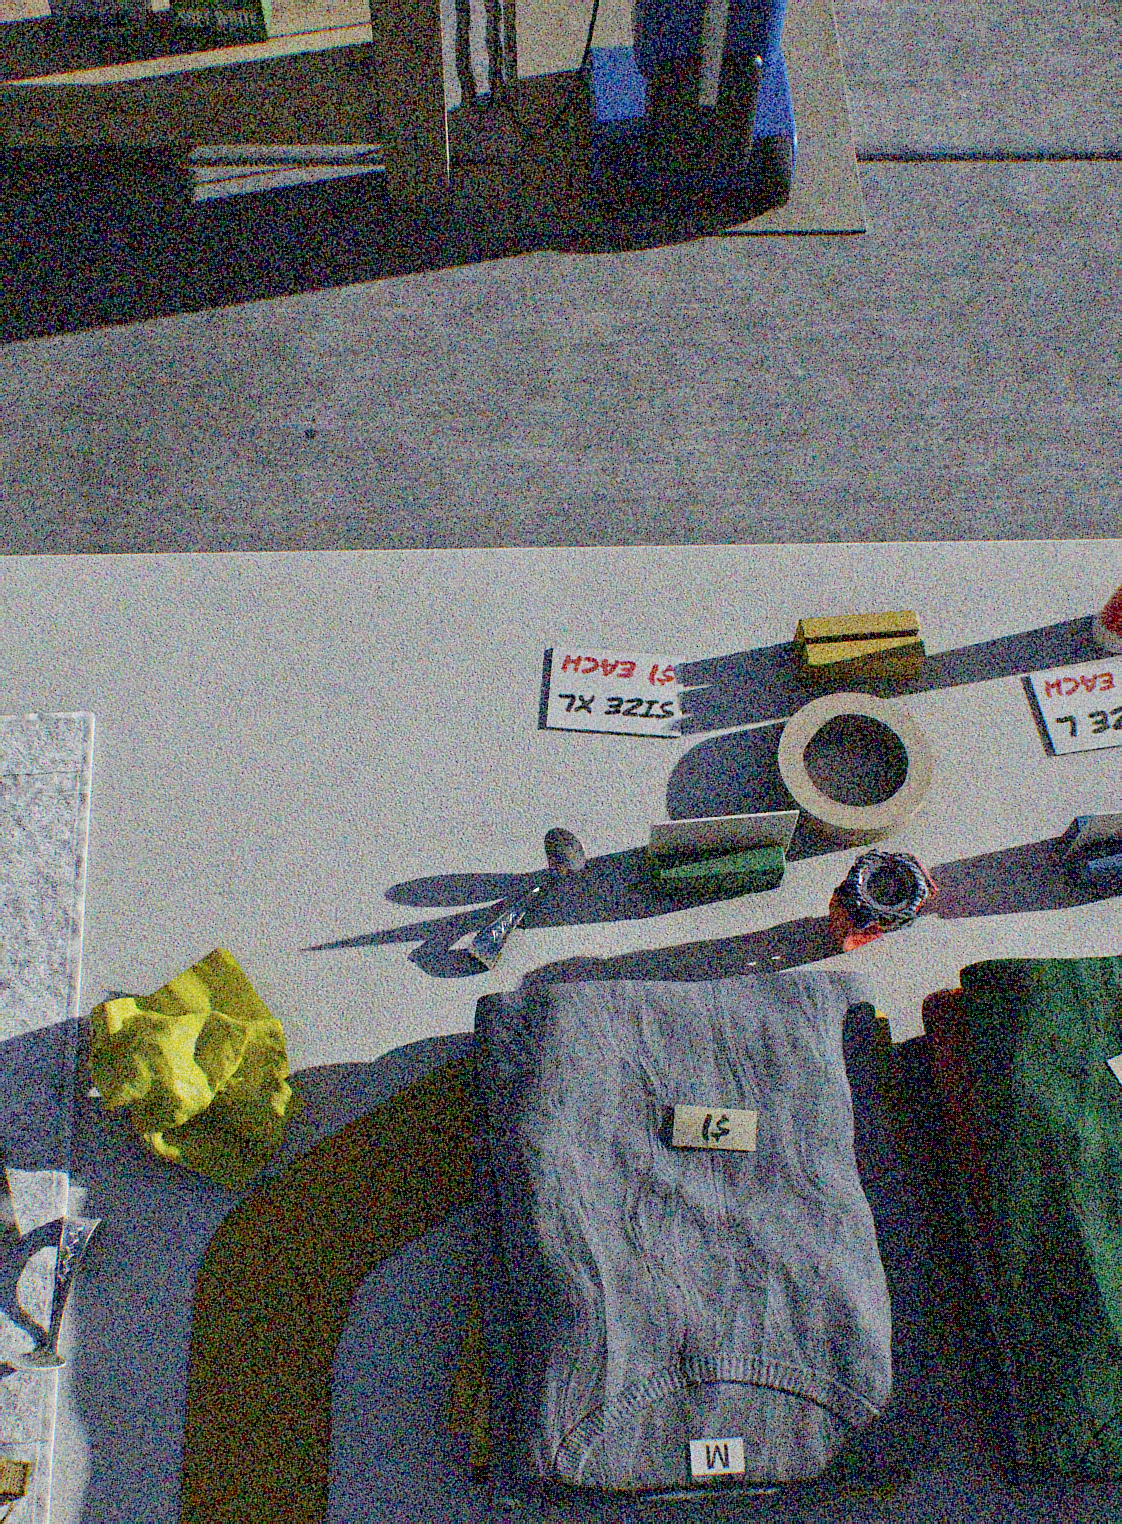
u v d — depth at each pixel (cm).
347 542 219.7
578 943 116.0
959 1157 102.8
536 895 116.5
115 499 221.7
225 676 124.5
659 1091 102.0
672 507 223.5
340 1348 103.9
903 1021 114.1
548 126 252.5
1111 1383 92.4
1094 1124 99.0
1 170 246.9
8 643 125.2
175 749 121.7
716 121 230.5
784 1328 96.2
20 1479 98.8
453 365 233.0
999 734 124.0
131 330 234.2
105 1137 109.3
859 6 266.6
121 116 229.4
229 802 120.0
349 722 123.0
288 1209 107.1
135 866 117.6
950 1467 101.8
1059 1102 99.4
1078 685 125.8
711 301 239.2
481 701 124.1
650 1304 96.4
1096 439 230.2
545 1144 100.4
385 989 114.2
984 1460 102.0
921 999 114.8
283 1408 101.9
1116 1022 101.6
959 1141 103.1
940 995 106.1
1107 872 116.6
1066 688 125.6
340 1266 105.6
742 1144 100.7
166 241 241.5
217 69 225.9
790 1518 100.3
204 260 240.1
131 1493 100.0
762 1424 94.8
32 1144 108.5
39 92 224.9
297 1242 106.2
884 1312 97.0
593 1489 94.2
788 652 126.6
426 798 120.5
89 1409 102.0
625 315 237.7
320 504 222.2
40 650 125.0
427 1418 102.3
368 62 227.2
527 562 129.5
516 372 232.7
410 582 128.5
